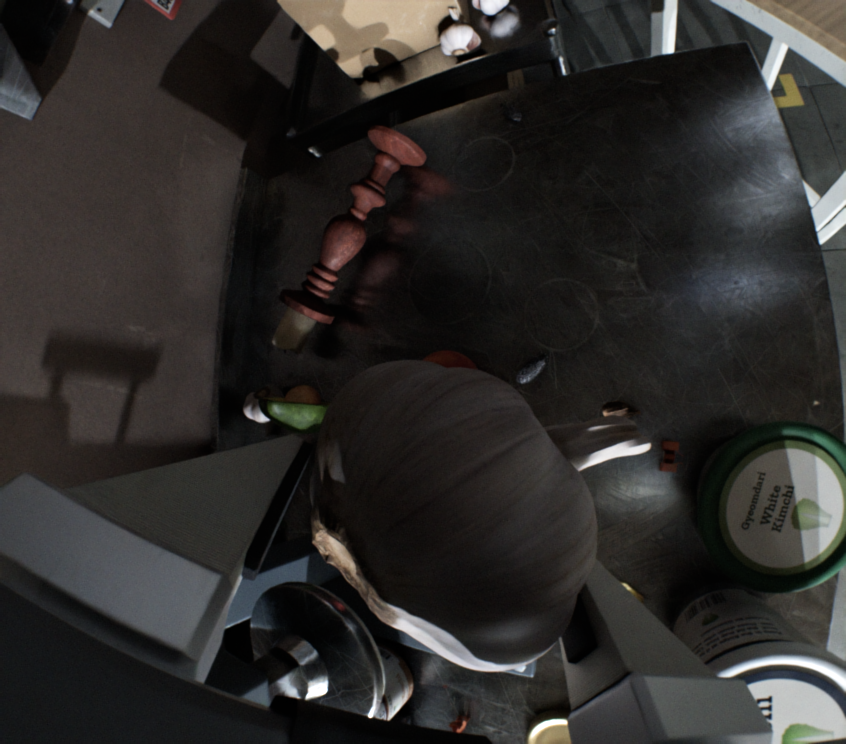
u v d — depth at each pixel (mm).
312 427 407
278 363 523
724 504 205
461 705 343
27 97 283
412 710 369
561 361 343
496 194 391
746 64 263
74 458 359
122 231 416
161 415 464
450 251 411
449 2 414
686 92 295
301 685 178
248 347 558
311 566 346
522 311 366
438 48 490
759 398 254
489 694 331
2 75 247
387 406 53
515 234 377
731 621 182
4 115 276
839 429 217
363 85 556
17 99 281
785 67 822
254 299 566
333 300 485
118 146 399
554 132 363
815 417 228
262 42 603
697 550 264
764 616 175
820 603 204
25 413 316
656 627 54
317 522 58
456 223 411
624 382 313
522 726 308
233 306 535
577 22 1202
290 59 674
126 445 418
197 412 514
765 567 184
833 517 167
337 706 180
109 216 399
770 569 182
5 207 292
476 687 339
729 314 272
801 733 115
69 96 334
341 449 53
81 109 349
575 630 54
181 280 496
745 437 202
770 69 575
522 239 372
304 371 497
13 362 307
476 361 384
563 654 56
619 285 322
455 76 461
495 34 444
